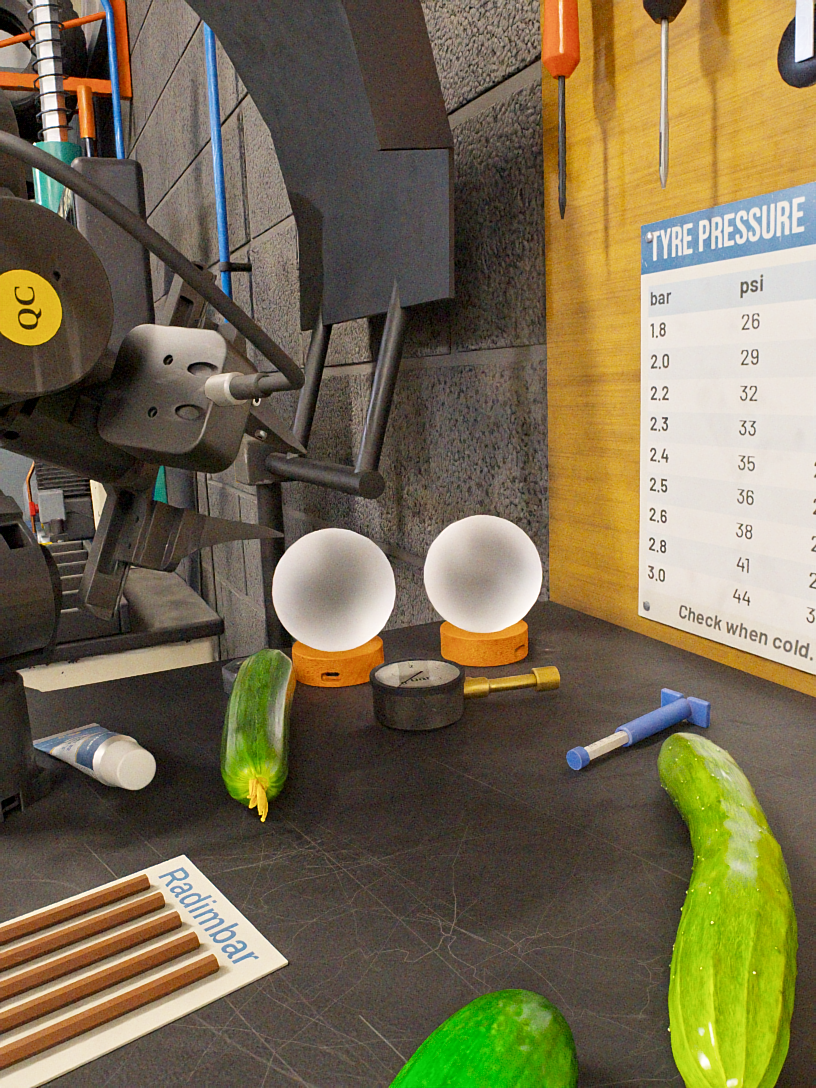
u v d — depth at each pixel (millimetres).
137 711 493
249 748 366
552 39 539
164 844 345
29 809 378
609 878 309
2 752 364
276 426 421
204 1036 239
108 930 287
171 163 1915
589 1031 235
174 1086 221
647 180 537
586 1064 223
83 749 400
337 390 1141
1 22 2758
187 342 294
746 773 384
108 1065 228
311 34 741
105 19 2375
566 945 273
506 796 375
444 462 884
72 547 1340
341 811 368
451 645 553
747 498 494
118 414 296
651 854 323
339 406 1141
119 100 2233
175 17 1731
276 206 1278
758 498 487
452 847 335
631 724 418
